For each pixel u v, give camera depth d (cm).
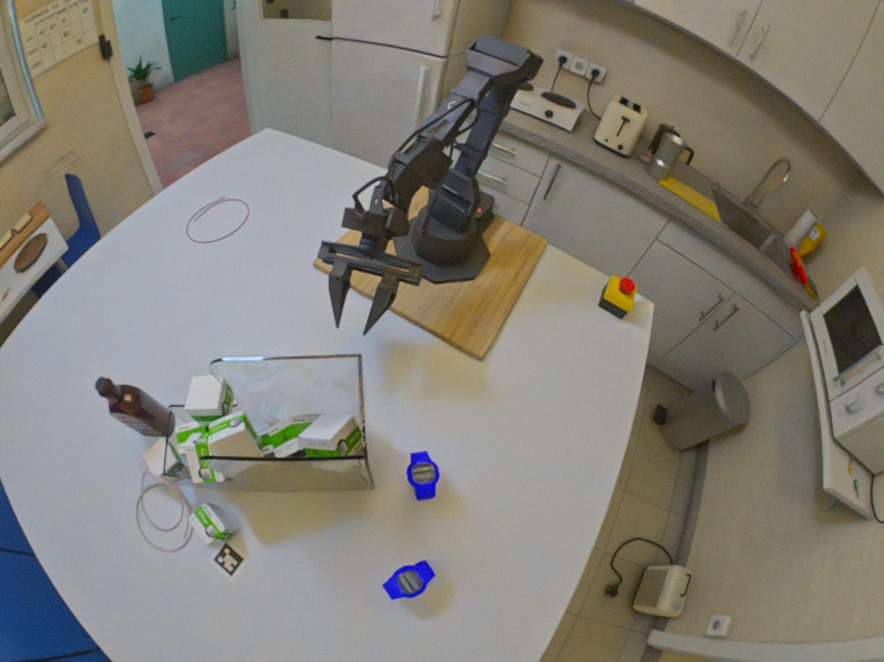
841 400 49.2
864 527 37.7
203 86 322.4
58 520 29.5
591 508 51.1
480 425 57.3
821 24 39.7
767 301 107.3
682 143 103.6
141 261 63.8
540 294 76.2
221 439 32.6
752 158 114.5
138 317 56.1
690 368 154.8
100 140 104.6
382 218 40.8
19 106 52.6
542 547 46.6
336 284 46.4
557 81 142.1
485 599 41.0
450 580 42.3
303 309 64.4
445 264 72.3
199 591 33.2
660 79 115.8
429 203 68.1
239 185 83.0
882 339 39.9
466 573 43.2
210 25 318.5
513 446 56.0
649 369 174.8
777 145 101.9
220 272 66.0
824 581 40.8
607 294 73.3
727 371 142.1
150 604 28.9
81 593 24.1
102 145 107.3
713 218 107.7
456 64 115.6
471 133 57.9
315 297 66.4
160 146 232.6
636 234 124.5
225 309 61.3
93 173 110.3
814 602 39.1
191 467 32.5
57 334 48.4
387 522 46.1
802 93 63.5
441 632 37.3
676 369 168.6
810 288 97.2
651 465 142.7
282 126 195.6
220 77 342.6
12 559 21.5
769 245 124.7
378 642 35.1
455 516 48.1
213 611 32.0
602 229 131.3
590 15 109.4
